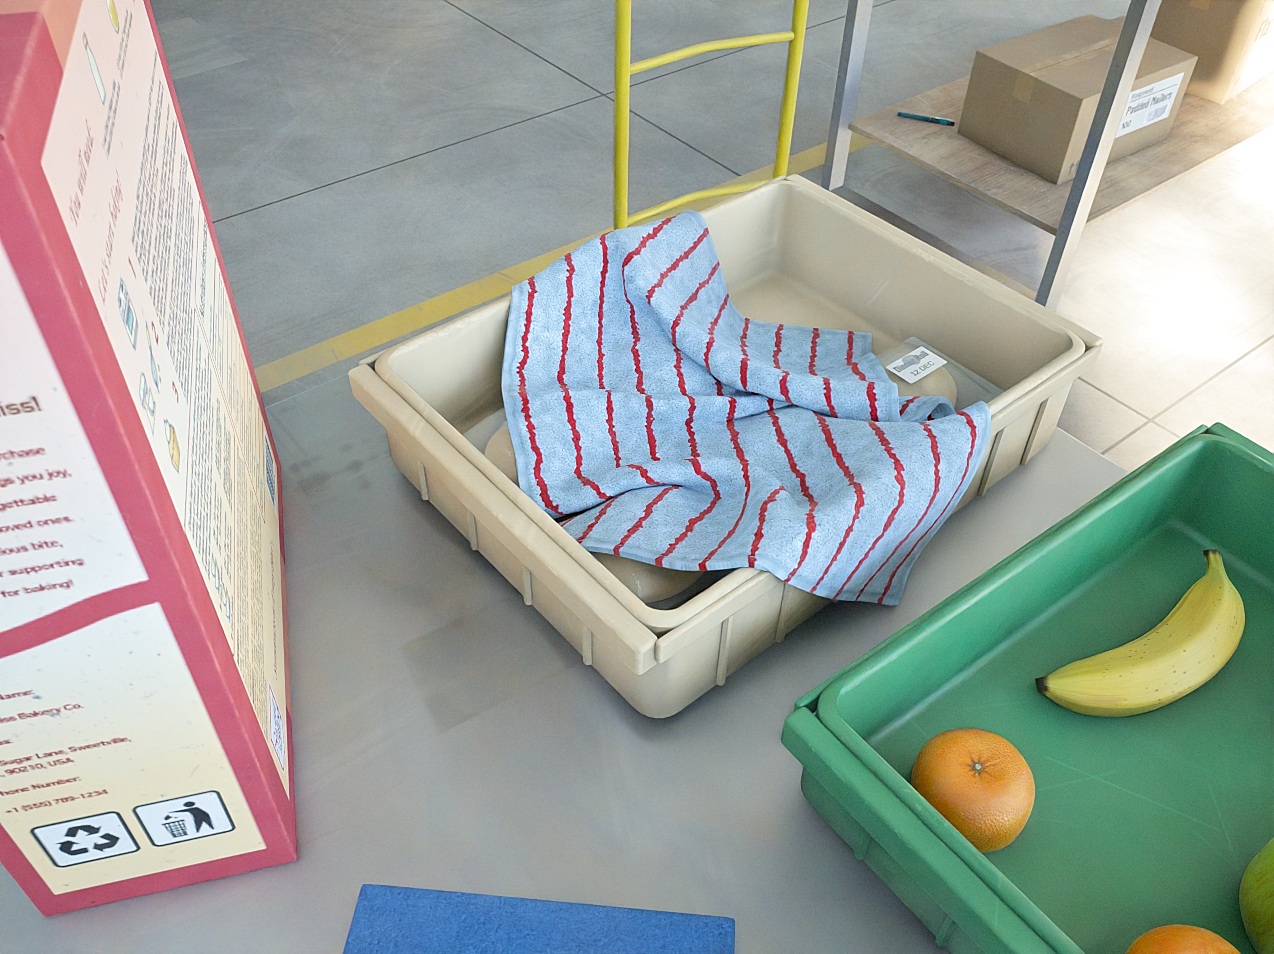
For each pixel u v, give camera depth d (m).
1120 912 0.558
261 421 0.733
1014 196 2.412
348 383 0.872
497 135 3.001
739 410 0.770
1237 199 2.817
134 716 0.472
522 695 0.662
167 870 0.558
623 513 0.679
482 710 0.654
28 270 0.326
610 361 0.804
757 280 0.961
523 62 3.343
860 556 0.653
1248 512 0.708
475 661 0.679
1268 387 2.264
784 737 0.559
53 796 0.495
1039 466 0.815
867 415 0.734
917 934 0.561
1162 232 2.695
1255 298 2.496
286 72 3.265
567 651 0.686
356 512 0.770
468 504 0.663
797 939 0.558
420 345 0.749
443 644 0.688
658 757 0.633
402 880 0.577
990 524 0.772
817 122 3.089
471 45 3.427
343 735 0.640
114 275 0.397
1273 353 2.348
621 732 0.644
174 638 0.446
